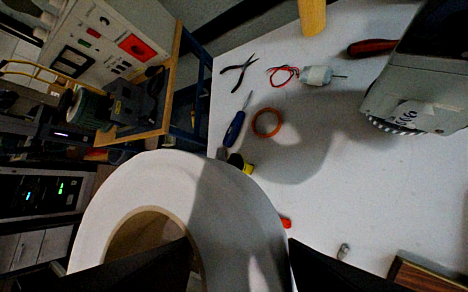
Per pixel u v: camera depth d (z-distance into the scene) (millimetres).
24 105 1643
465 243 199
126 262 54
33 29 530
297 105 350
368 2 322
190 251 88
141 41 477
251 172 348
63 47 514
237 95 446
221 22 662
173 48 542
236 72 467
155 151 108
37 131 1261
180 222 89
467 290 181
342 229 264
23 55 2287
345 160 283
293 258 84
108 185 119
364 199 258
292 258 86
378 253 236
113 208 112
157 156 106
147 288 51
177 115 1007
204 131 850
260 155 369
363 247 246
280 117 354
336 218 271
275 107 377
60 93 2219
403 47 135
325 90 327
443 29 125
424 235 218
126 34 460
